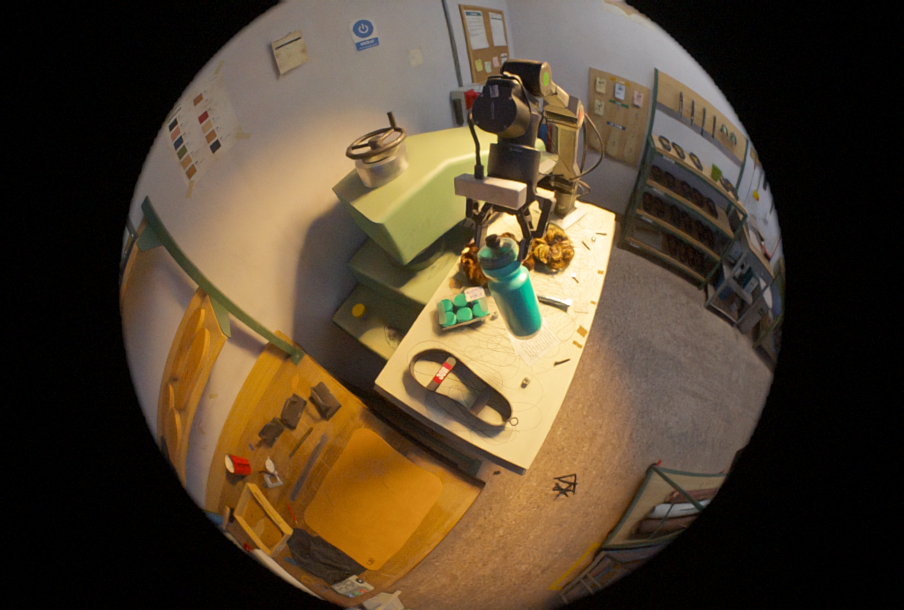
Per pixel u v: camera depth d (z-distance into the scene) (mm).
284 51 314
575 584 424
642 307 1551
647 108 1030
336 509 475
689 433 936
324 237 817
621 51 769
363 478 536
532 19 914
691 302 1457
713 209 1062
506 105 227
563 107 388
